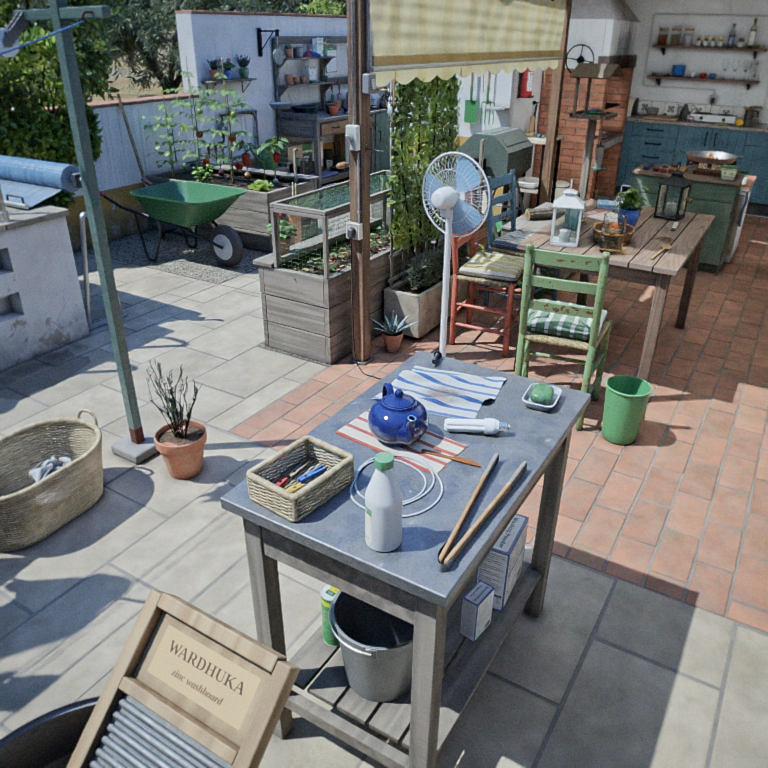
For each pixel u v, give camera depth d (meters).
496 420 1.671
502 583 1.930
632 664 2.049
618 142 7.253
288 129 7.589
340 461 1.511
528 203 7.207
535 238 3.585
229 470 2.954
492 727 1.859
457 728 1.857
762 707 1.908
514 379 1.952
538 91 6.656
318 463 1.560
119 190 6.106
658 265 3.190
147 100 6.088
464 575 1.259
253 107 7.285
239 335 4.259
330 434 1.681
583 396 1.864
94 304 4.733
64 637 2.124
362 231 3.539
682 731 1.845
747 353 4.071
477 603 1.821
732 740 1.818
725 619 2.206
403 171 3.880
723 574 2.393
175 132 6.478
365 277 3.680
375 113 8.873
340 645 1.688
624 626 2.184
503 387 1.908
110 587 2.323
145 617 1.104
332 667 1.799
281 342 4.032
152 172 6.369
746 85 7.213
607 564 2.444
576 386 3.679
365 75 3.176
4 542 2.505
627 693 1.957
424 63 3.648
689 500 2.779
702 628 2.173
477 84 8.774
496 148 5.550
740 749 1.793
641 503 2.762
